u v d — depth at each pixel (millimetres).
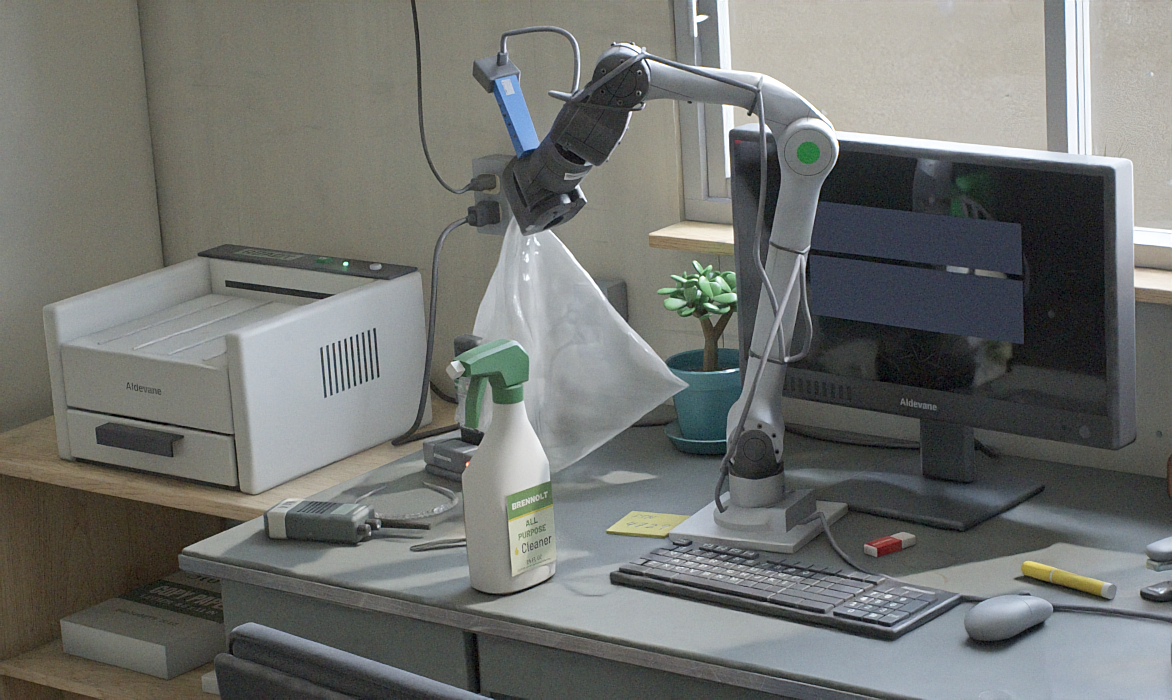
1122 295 3518
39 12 4490
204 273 4448
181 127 4659
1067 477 3804
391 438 4291
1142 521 3628
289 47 4484
